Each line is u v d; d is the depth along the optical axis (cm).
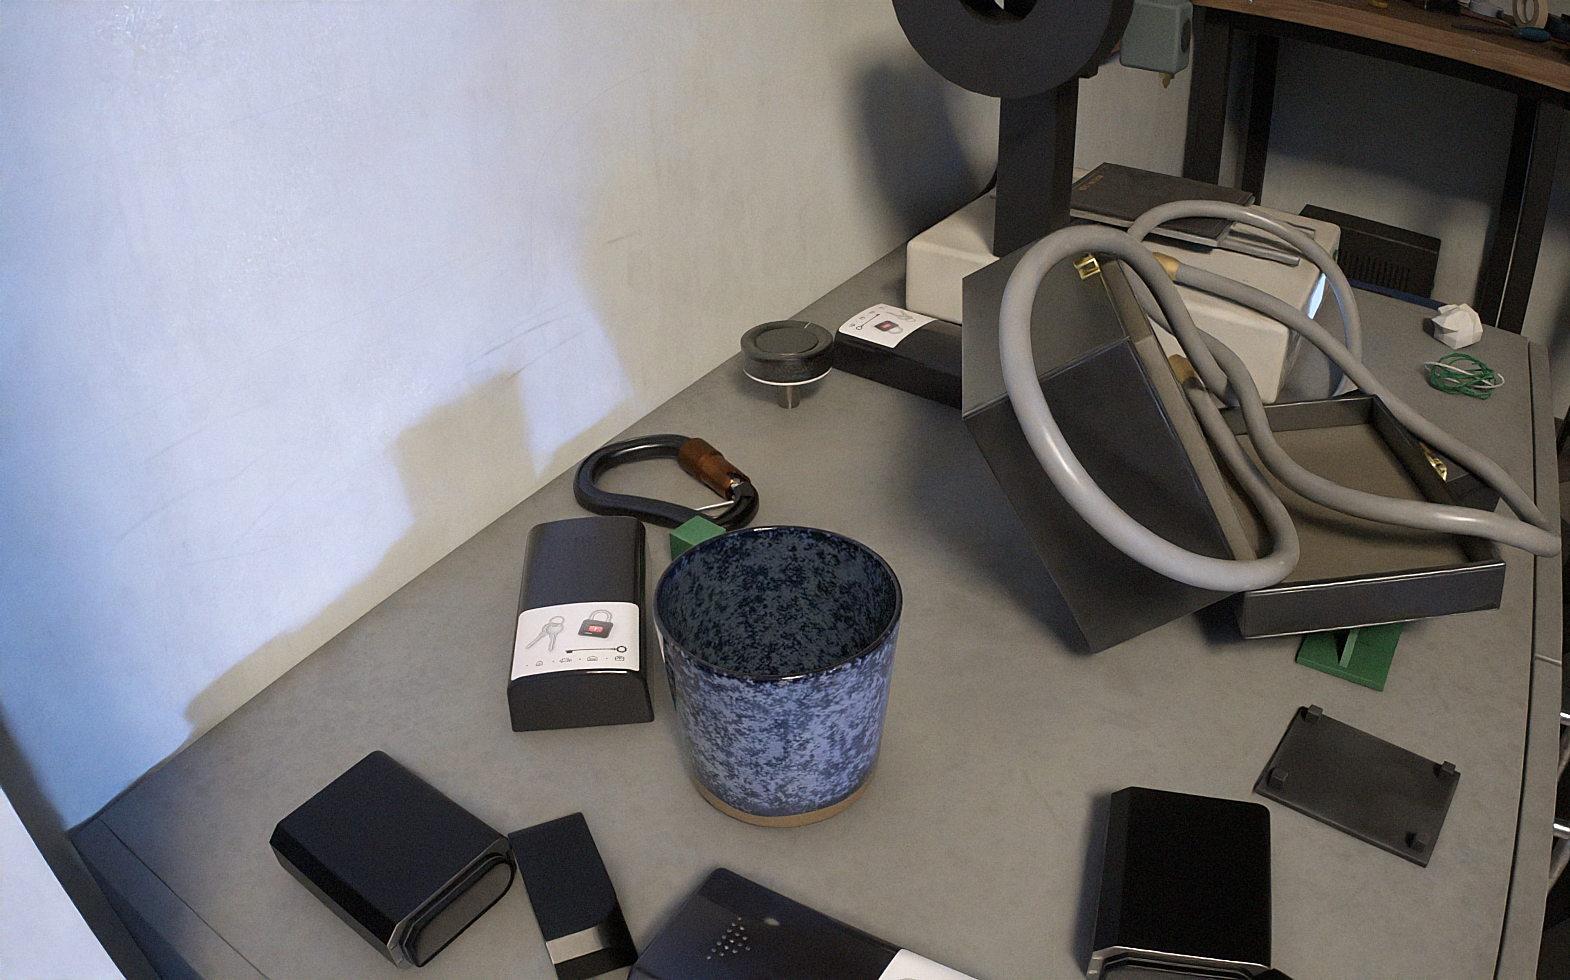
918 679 49.8
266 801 43.5
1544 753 43.6
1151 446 43.2
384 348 51.2
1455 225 204.1
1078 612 47.0
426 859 38.3
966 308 55.5
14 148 31.9
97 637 40.9
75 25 32.3
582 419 65.7
